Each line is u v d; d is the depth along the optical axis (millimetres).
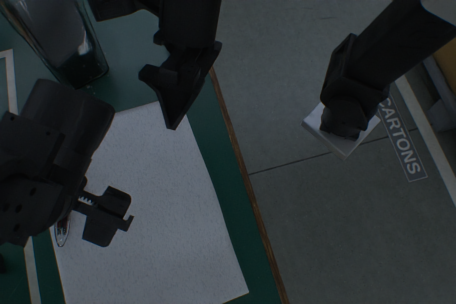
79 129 292
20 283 490
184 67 373
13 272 495
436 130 1406
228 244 514
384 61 384
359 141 554
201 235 516
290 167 1347
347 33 1558
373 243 1261
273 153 1365
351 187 1327
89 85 596
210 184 542
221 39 1533
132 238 513
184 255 508
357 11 1600
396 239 1267
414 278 1224
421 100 1457
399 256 1248
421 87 1477
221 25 1557
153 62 614
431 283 1219
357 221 1286
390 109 1437
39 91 290
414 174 1348
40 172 266
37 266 499
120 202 413
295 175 1337
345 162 1359
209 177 546
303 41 1539
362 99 446
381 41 365
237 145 567
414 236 1272
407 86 1475
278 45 1529
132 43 626
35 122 274
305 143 1382
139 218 523
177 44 390
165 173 546
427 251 1255
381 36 365
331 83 436
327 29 1563
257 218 529
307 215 1288
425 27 328
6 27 632
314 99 1447
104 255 505
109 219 402
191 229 518
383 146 1385
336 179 1336
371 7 1610
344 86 434
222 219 524
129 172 545
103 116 309
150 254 507
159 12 390
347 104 447
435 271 1232
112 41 626
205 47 422
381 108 1438
